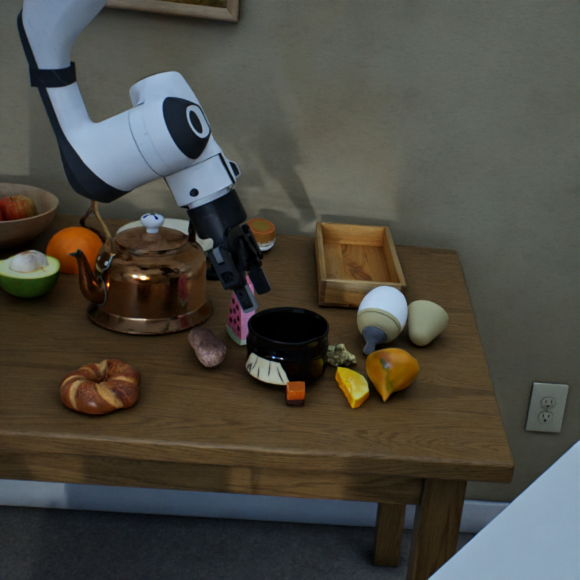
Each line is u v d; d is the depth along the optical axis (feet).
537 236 6.502
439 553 4.199
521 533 2.791
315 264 5.760
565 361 6.851
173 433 3.785
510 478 3.898
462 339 4.985
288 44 5.939
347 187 6.286
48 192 5.694
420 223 6.409
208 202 4.087
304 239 6.165
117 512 6.972
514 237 6.493
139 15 5.816
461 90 6.117
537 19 5.996
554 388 6.898
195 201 4.089
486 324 6.704
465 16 5.958
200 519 7.014
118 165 3.704
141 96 3.864
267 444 3.794
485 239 6.482
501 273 6.578
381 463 3.827
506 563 2.650
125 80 5.944
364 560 6.801
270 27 5.896
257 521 7.075
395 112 6.136
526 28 6.010
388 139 6.194
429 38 5.989
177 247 4.655
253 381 4.273
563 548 2.747
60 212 6.206
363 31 5.945
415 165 6.267
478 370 4.660
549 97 6.174
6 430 3.667
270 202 6.284
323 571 6.634
